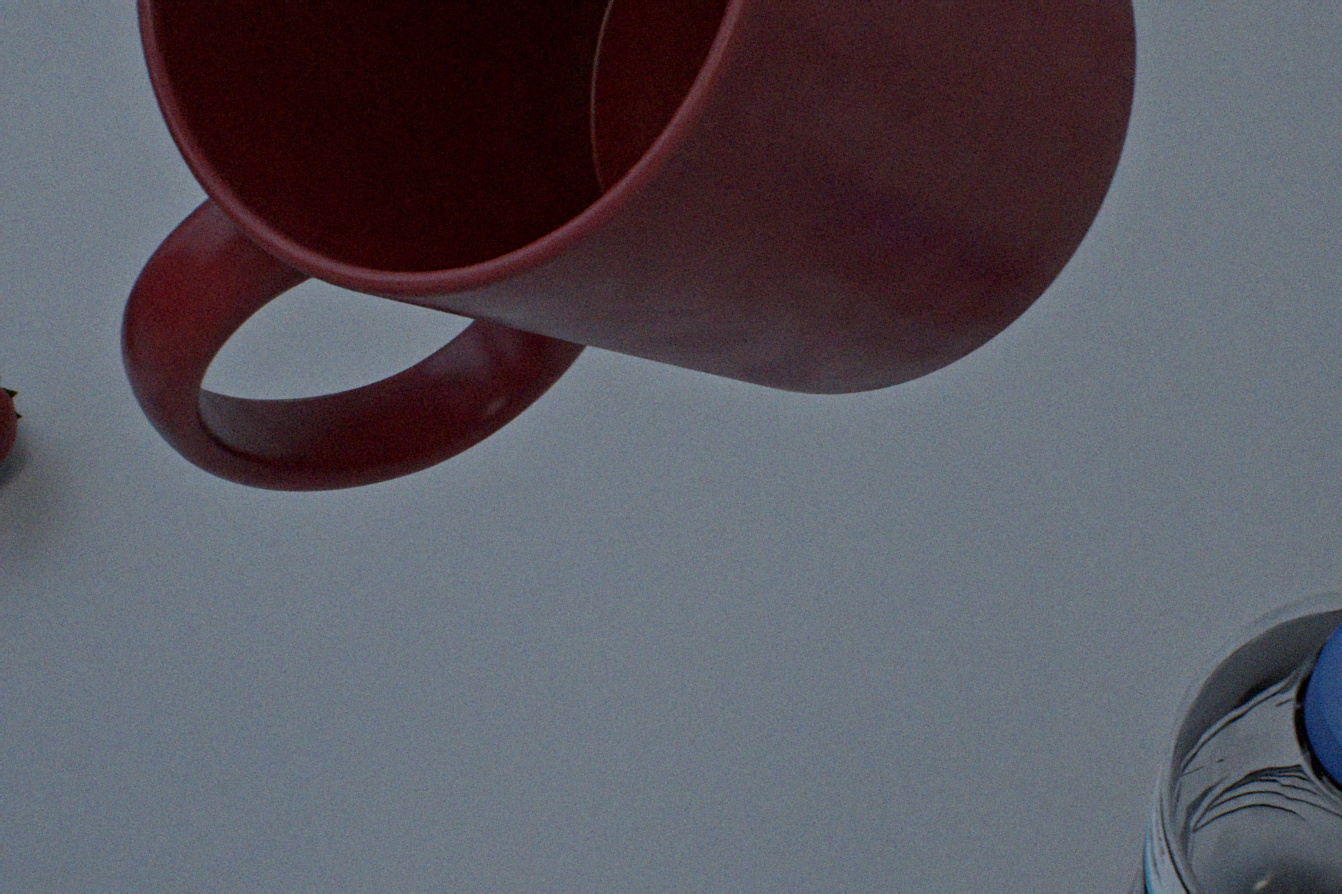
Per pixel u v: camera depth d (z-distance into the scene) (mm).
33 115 751
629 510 709
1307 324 712
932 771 685
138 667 705
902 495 705
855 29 378
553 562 706
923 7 390
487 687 698
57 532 716
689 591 702
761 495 708
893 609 697
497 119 458
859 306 418
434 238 426
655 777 689
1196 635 691
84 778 697
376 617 705
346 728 697
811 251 398
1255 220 721
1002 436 708
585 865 684
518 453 715
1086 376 711
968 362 715
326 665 702
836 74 378
